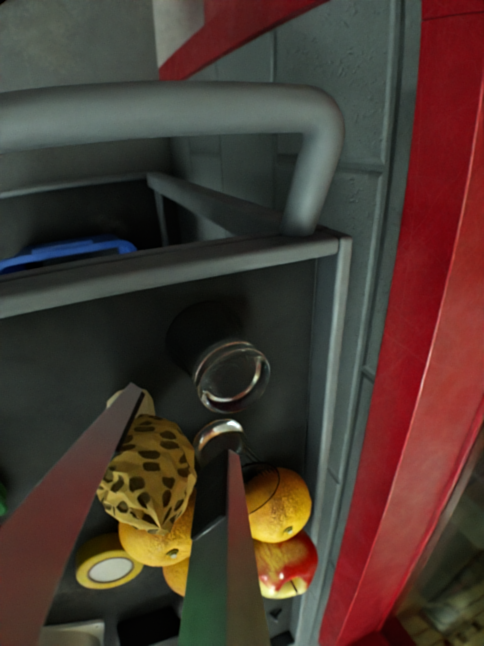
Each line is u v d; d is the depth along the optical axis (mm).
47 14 674
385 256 314
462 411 353
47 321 198
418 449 345
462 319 276
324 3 293
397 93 255
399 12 229
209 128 154
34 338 199
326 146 186
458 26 183
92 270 186
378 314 340
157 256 204
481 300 277
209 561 102
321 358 288
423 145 236
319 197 212
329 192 365
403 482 366
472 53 183
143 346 231
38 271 190
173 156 923
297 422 334
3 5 611
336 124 177
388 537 427
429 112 223
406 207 265
